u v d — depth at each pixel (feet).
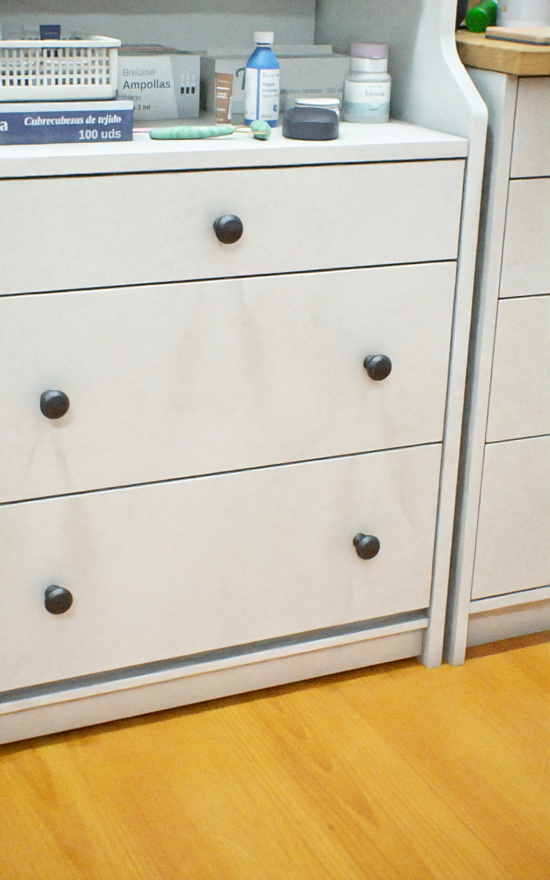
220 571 5.691
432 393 5.856
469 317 5.795
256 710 5.951
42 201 4.870
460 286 5.725
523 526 6.261
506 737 5.816
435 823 5.241
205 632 5.757
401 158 5.423
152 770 5.507
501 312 5.824
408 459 5.914
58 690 5.572
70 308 5.043
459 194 5.594
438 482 6.023
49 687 5.599
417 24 5.788
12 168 4.784
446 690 6.159
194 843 5.080
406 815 5.282
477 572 6.233
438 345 5.790
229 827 5.177
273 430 5.580
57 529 5.311
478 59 5.598
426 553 6.123
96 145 5.063
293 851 5.055
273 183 5.227
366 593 6.052
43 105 4.998
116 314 5.128
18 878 4.864
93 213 4.964
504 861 5.040
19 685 5.461
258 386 5.485
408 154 5.431
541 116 5.594
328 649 6.130
